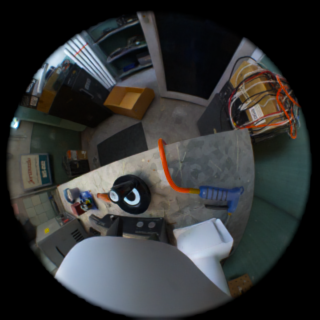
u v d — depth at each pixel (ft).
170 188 0.544
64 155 2.867
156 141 3.277
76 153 3.347
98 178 0.668
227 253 0.255
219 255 0.268
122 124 3.493
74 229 0.723
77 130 3.683
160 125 3.180
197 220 0.529
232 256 0.435
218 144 0.455
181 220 0.553
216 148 0.460
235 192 0.393
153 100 3.107
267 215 0.544
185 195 0.529
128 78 3.180
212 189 0.424
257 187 1.208
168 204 0.558
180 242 0.458
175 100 2.934
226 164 0.454
